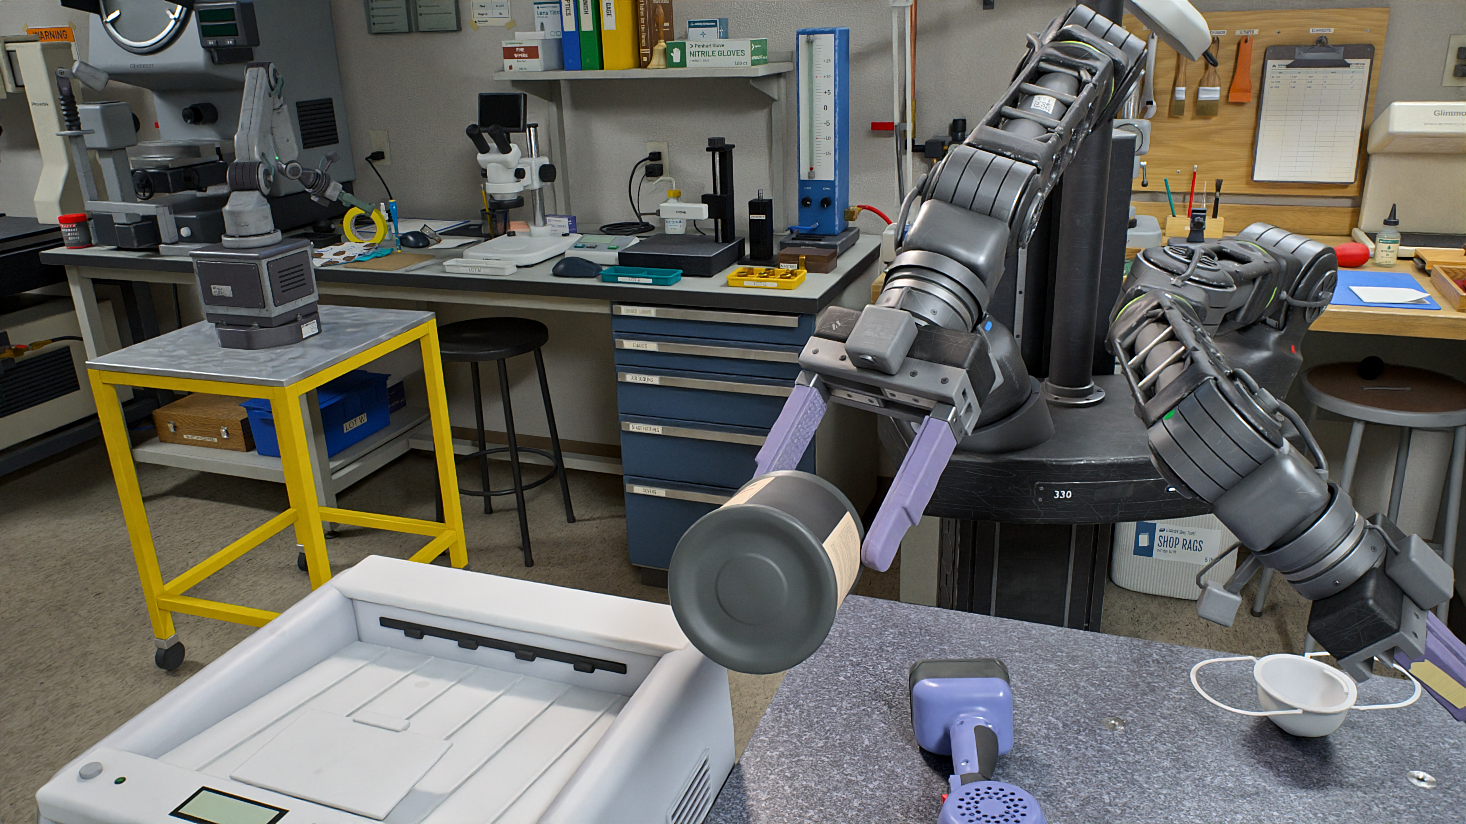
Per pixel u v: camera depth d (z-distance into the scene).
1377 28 2.439
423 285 2.735
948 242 0.685
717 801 0.836
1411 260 2.355
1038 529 1.522
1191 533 2.685
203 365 2.268
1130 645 1.020
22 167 4.162
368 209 2.823
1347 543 0.676
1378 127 2.379
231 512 3.445
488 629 0.863
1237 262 1.125
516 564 3.053
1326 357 2.712
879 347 0.642
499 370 2.885
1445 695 0.686
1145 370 0.840
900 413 0.683
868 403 0.694
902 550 2.538
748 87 3.037
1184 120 2.644
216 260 2.339
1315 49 2.470
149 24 3.000
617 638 0.817
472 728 0.782
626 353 2.630
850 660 1.012
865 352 0.645
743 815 0.820
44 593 2.978
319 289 2.937
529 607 0.863
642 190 3.261
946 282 0.674
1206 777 0.843
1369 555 0.675
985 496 1.202
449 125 3.422
